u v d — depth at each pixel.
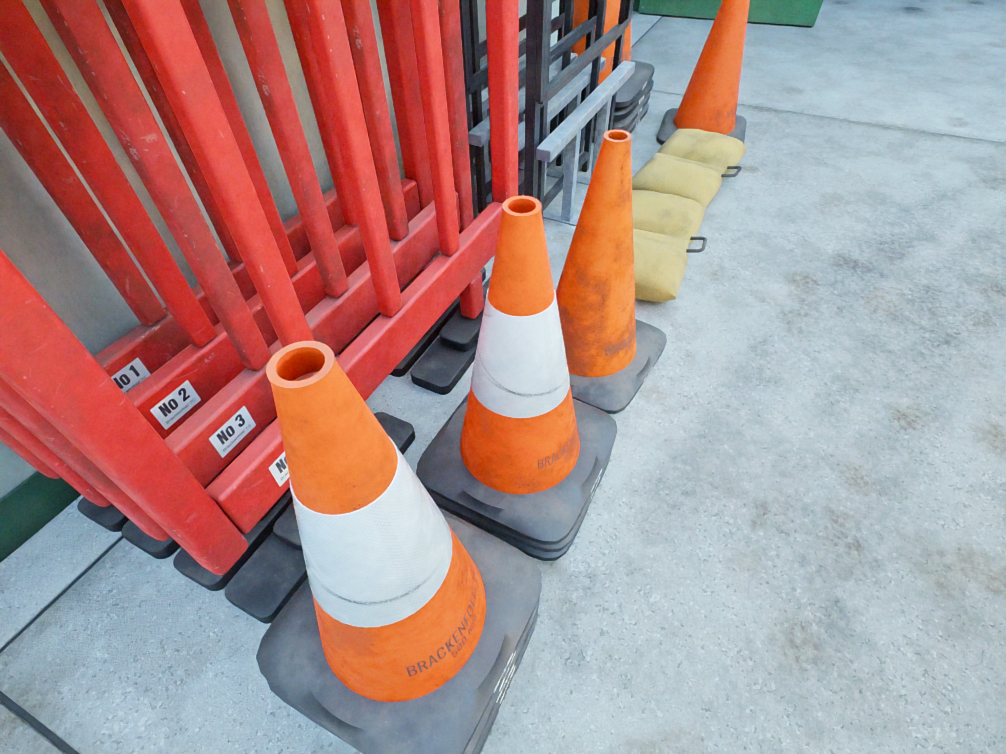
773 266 1.468
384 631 0.552
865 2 3.024
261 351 0.846
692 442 1.085
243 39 0.676
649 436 1.096
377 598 0.514
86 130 0.650
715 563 0.919
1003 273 1.431
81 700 0.798
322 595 0.532
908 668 0.813
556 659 0.822
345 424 0.393
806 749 0.747
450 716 0.638
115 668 0.825
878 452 1.065
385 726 0.631
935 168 1.803
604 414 1.027
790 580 0.899
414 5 0.754
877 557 0.925
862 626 0.852
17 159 0.779
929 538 0.947
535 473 0.876
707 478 1.029
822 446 1.076
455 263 1.068
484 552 0.768
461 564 0.629
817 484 1.019
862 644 0.834
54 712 0.790
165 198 0.635
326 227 0.886
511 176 1.158
